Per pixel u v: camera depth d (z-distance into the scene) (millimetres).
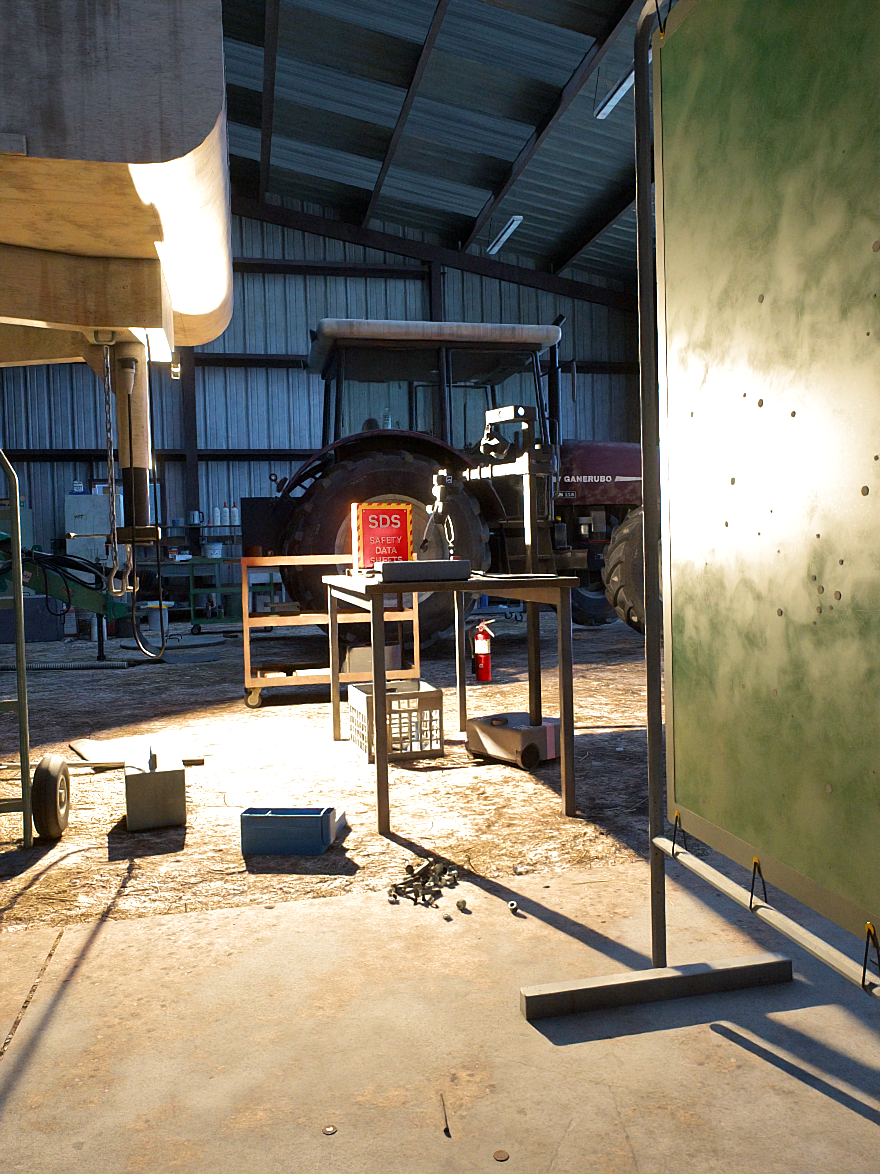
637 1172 1190
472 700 5088
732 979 1671
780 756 1253
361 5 8530
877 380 1037
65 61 2294
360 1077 1425
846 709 1111
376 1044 1520
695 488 1463
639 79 1598
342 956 1860
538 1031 1548
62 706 5275
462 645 4185
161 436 12886
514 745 3422
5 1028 1606
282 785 3289
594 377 14285
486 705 4907
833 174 1101
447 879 2244
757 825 1316
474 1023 1580
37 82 2281
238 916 2084
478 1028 1563
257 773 3485
